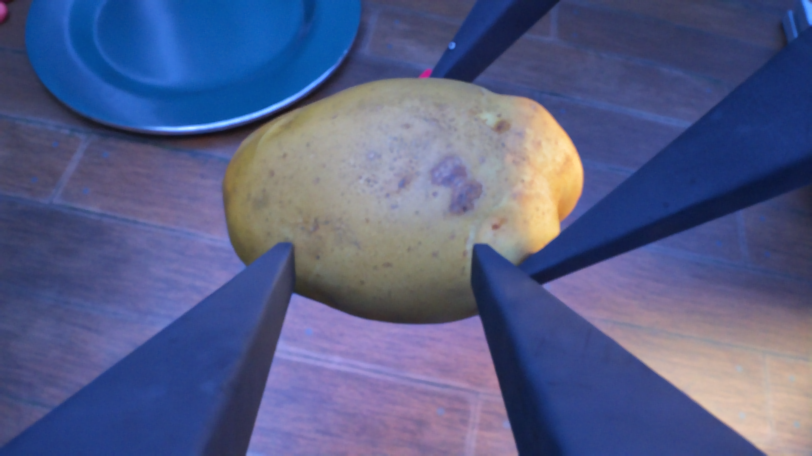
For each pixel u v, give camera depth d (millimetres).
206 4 566
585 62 584
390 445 386
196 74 522
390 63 556
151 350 98
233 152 489
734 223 504
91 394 84
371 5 594
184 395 85
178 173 473
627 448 76
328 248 168
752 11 661
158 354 96
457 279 172
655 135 545
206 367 93
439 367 416
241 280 127
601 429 79
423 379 410
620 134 541
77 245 433
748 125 136
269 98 498
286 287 141
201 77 520
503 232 171
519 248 174
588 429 80
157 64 523
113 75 508
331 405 395
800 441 411
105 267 427
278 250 146
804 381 435
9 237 431
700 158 143
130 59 524
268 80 512
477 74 216
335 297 180
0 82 503
